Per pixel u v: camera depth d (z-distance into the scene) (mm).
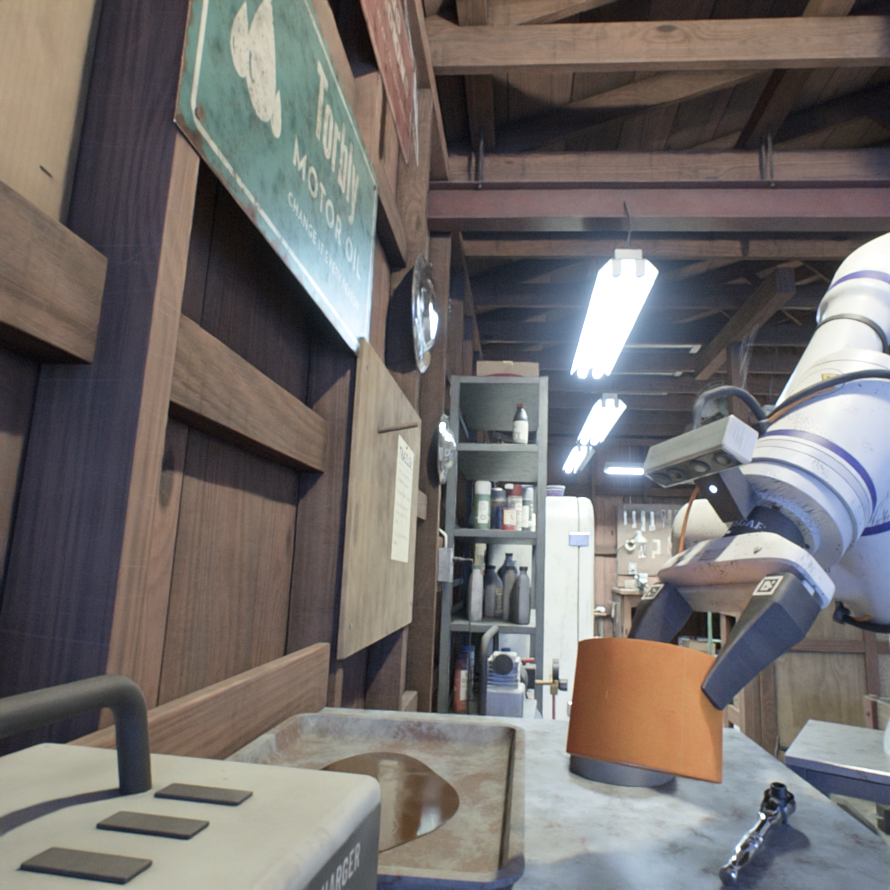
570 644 3379
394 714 880
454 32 1938
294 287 1054
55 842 171
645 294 2310
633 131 2866
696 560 450
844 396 468
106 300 502
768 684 3383
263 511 947
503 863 427
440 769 642
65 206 511
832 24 1849
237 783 219
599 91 2536
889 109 3100
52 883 150
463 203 2386
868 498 436
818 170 2419
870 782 966
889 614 522
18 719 161
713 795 605
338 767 634
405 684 2196
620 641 367
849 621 558
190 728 526
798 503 433
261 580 945
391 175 1793
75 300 471
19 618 461
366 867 214
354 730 740
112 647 454
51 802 197
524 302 3698
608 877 439
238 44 624
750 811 568
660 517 7183
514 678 1707
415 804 545
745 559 403
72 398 489
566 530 3487
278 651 1018
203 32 557
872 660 3367
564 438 7461
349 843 198
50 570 466
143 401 486
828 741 1125
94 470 477
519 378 2566
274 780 223
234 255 829
